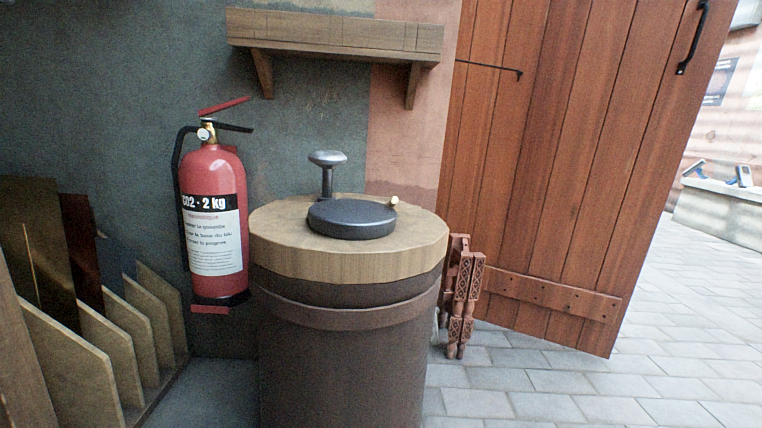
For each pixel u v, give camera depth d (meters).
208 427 0.851
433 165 0.882
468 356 1.178
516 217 1.186
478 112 1.149
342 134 0.854
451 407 0.964
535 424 0.930
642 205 1.017
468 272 1.038
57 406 0.758
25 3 0.755
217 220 0.756
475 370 1.117
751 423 0.989
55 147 0.860
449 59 0.799
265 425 0.671
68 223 0.756
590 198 1.071
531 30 1.022
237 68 0.802
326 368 0.564
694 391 1.096
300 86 0.816
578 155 1.055
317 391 0.584
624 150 1.000
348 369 0.567
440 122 0.846
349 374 0.571
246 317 1.031
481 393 1.023
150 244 0.949
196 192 0.728
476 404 0.982
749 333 1.453
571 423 0.946
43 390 0.640
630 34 0.926
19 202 0.673
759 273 2.118
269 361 0.607
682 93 0.911
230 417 0.882
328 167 0.705
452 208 1.279
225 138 0.855
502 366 1.146
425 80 0.814
